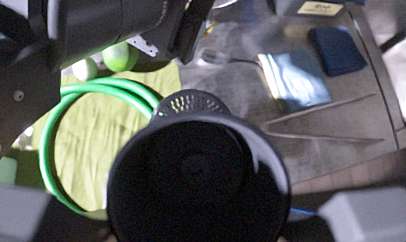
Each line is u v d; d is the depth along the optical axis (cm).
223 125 11.1
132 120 40.9
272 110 45.4
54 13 6.4
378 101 50.4
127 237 6.7
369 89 50.8
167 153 12.1
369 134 47.6
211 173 12.3
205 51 45.7
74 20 10.4
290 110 44.3
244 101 45.0
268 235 7.1
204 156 11.2
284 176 6.7
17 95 7.2
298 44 50.5
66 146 37.9
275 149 6.7
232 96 44.9
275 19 51.4
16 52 6.9
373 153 46.6
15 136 8.2
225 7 42.1
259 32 49.7
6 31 8.3
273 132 42.3
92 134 39.2
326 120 46.7
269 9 52.0
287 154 43.6
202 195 12.3
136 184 9.4
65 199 34.9
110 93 39.7
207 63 46.0
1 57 6.5
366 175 131.7
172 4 17.8
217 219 10.6
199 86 44.5
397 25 84.8
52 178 35.5
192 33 20.6
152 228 8.6
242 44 48.3
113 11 12.7
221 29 48.5
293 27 51.6
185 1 17.9
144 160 10.8
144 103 40.5
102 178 37.6
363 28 56.0
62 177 36.5
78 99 40.4
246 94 45.5
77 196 36.2
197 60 45.8
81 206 35.8
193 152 11.3
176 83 43.8
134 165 9.0
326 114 47.0
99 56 43.2
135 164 9.1
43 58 7.9
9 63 6.5
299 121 45.7
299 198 122.3
